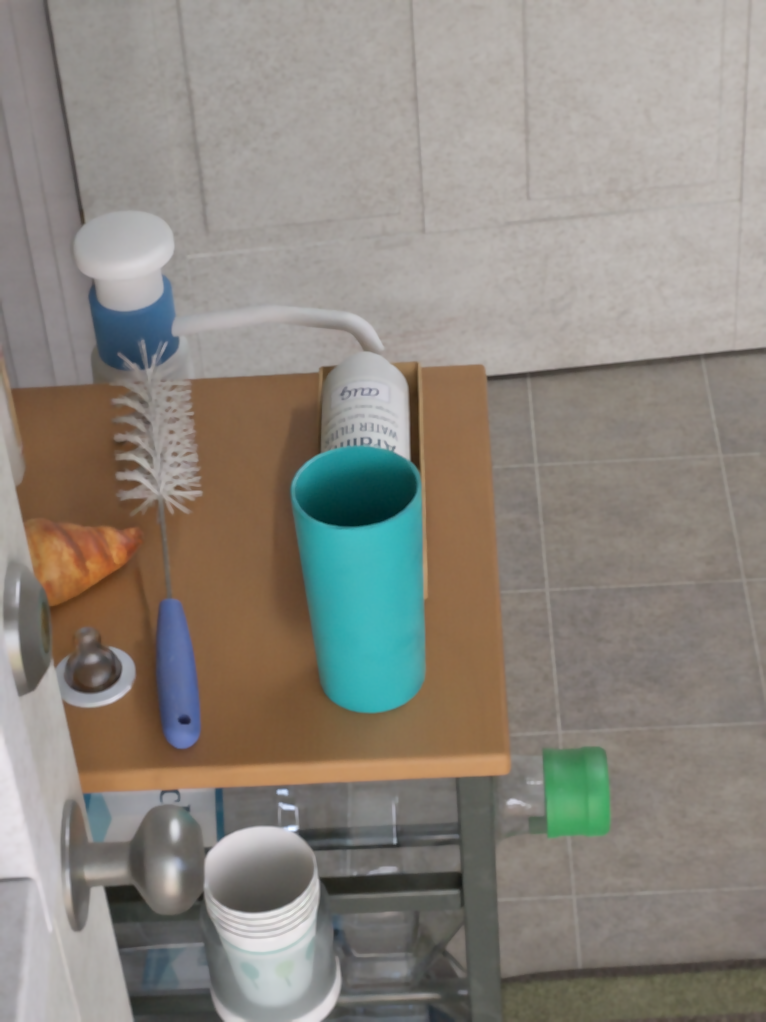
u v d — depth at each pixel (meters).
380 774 1.305
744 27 2.610
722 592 2.579
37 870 0.959
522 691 2.478
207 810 1.475
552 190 2.725
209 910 1.309
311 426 1.540
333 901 1.413
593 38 2.595
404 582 1.267
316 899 1.319
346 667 1.304
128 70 2.564
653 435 2.803
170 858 1.066
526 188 2.727
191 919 1.424
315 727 1.323
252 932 1.295
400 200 2.721
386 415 1.449
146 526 1.470
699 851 2.289
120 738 1.325
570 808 1.567
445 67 2.600
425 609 1.394
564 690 2.475
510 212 2.747
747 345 2.903
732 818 2.320
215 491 1.493
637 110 2.663
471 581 1.411
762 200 2.760
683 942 2.202
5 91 2.609
